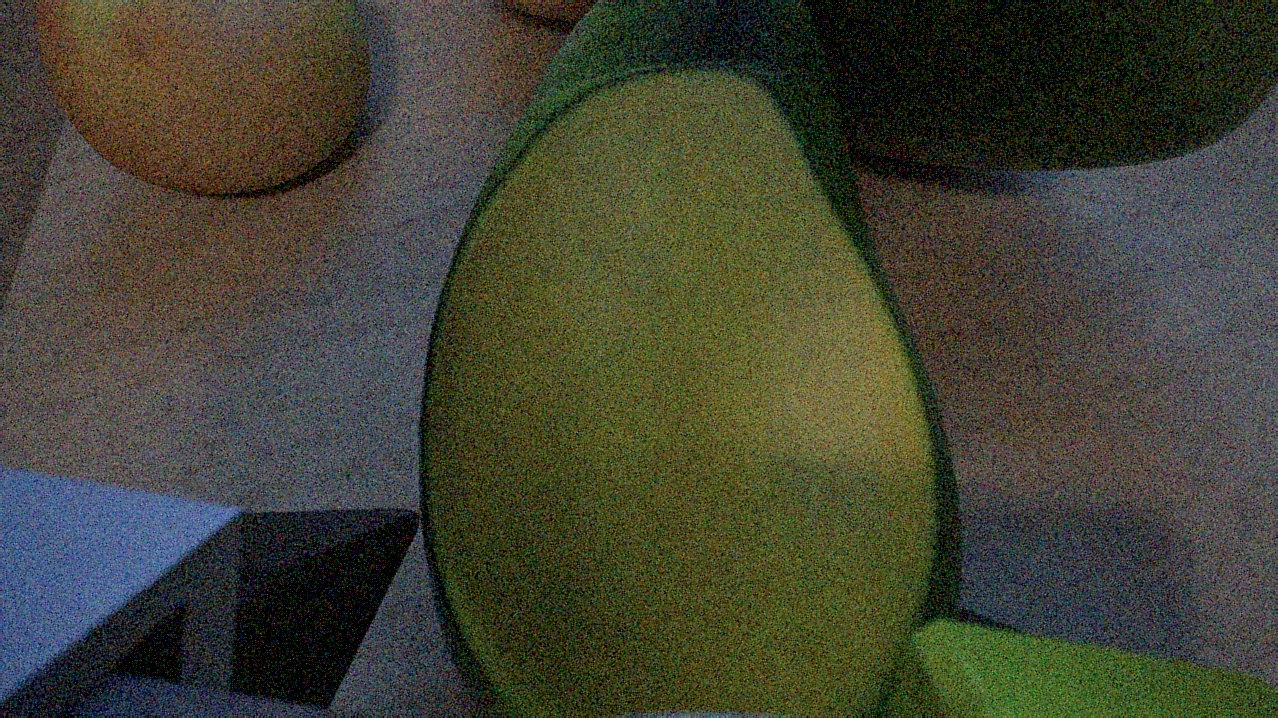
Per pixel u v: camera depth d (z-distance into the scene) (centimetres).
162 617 6.1
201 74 18.6
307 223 22.2
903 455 11.5
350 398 18.7
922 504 11.3
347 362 19.3
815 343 12.1
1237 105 12.8
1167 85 12.8
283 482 17.7
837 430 11.7
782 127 13.0
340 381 19.0
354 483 17.5
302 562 8.8
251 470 17.9
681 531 11.7
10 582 5.6
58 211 23.8
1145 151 14.1
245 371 19.5
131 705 5.3
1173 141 13.7
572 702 11.3
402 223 21.8
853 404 11.8
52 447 18.9
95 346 20.6
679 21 14.3
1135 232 18.8
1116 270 18.2
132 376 19.9
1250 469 15.3
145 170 20.3
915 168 20.7
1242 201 18.9
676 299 12.6
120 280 21.8
